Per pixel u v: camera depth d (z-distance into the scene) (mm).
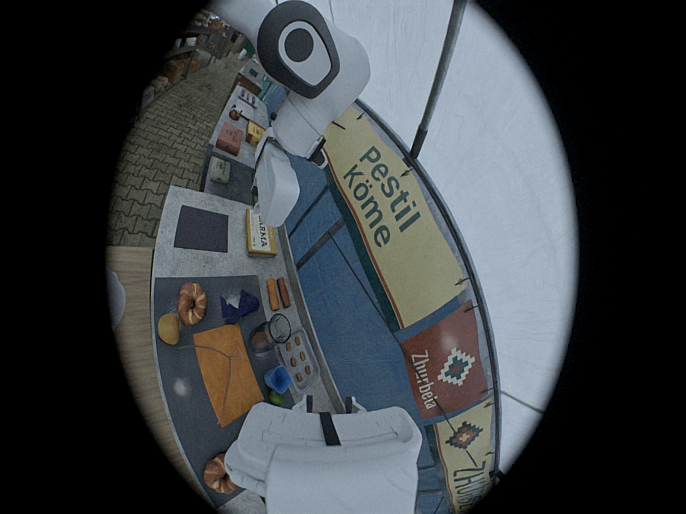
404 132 540
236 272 440
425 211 494
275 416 95
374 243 612
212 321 279
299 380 444
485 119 168
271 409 102
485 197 275
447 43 116
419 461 415
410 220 532
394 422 99
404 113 475
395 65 347
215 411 162
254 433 65
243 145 631
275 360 405
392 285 580
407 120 482
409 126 491
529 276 146
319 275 913
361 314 760
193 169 878
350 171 692
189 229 299
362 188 644
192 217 319
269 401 307
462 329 386
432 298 470
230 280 388
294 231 1105
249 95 875
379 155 599
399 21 180
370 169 622
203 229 356
